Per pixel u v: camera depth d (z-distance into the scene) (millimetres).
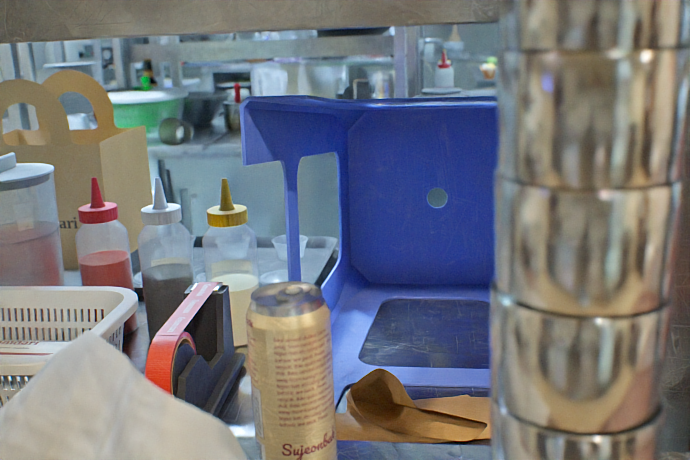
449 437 701
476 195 1095
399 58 2042
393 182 1109
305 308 491
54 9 585
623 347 279
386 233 1126
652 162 262
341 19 557
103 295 876
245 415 781
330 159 2195
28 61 2191
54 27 589
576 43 253
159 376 700
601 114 256
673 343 590
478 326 979
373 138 1099
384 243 1130
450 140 1084
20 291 889
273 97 658
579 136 260
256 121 699
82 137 1384
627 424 290
